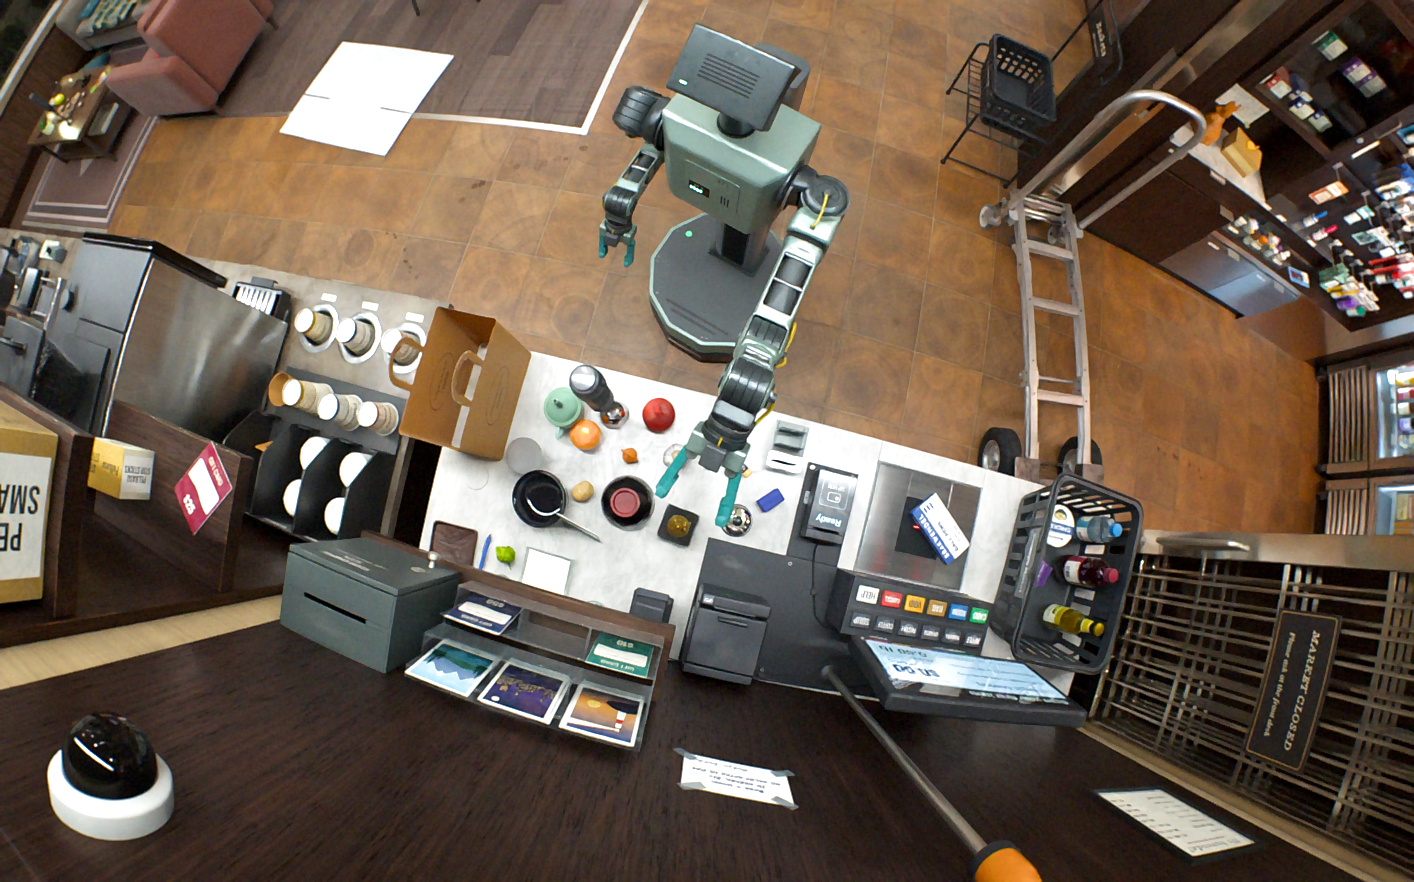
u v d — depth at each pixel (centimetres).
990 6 254.0
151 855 20.6
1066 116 192.9
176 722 35.9
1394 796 41.9
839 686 115.3
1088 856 54.2
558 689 80.2
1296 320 209.5
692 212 230.4
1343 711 62.8
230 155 225.6
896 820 65.0
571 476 129.0
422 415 110.2
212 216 221.8
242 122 227.9
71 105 181.4
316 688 57.5
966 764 89.6
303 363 128.4
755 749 84.0
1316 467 232.8
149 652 45.2
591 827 50.9
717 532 129.2
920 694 75.7
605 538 128.0
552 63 236.1
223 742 37.7
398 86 231.6
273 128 228.0
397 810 41.8
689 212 230.4
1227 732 89.6
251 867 25.7
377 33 235.9
